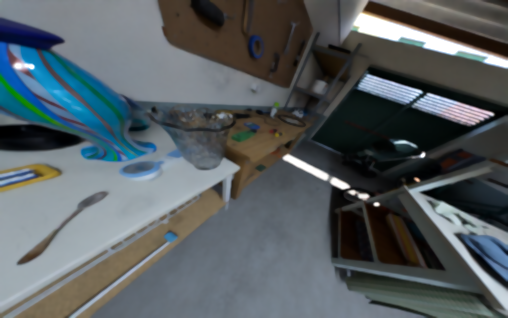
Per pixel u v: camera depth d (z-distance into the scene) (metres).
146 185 0.282
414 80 1.745
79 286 0.370
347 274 0.830
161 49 0.415
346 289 0.759
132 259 0.446
